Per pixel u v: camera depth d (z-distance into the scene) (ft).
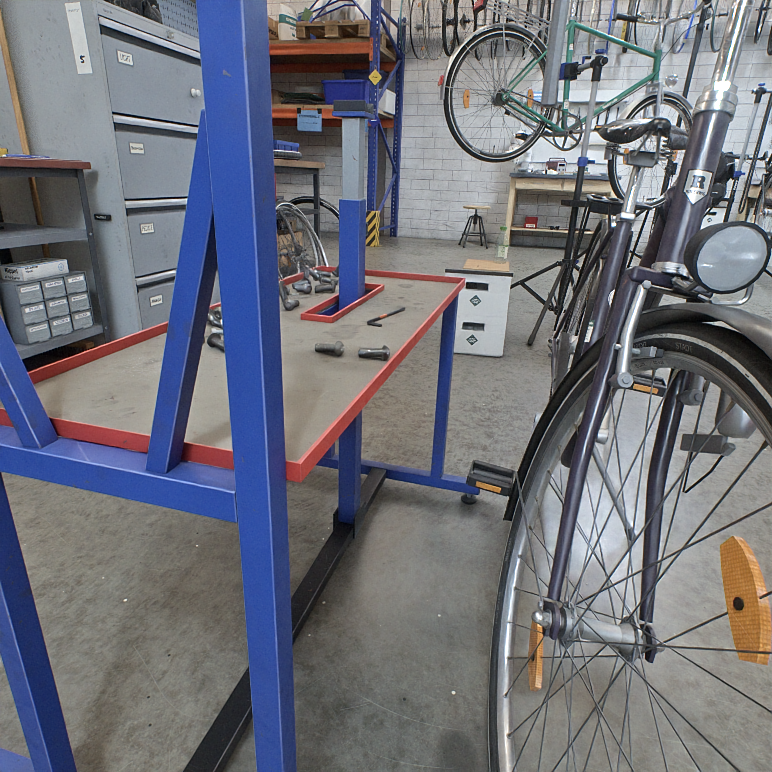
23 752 2.558
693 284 1.829
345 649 3.155
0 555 1.778
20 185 7.096
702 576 3.859
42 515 4.250
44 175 6.024
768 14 18.162
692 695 2.962
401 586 3.650
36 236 6.026
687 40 18.978
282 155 9.621
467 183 22.596
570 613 1.903
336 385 2.041
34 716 2.021
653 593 1.820
